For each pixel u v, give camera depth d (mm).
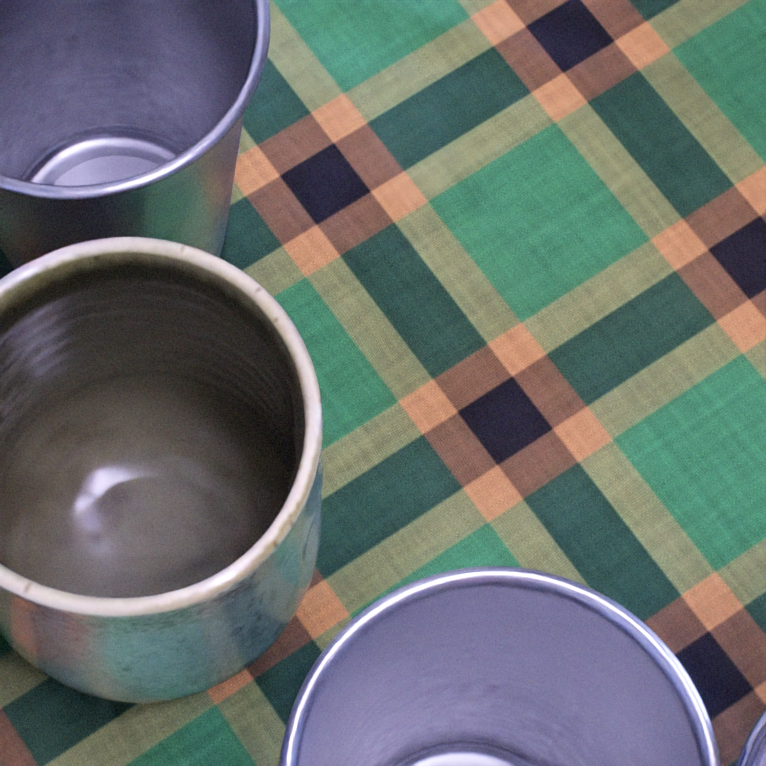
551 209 543
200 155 435
